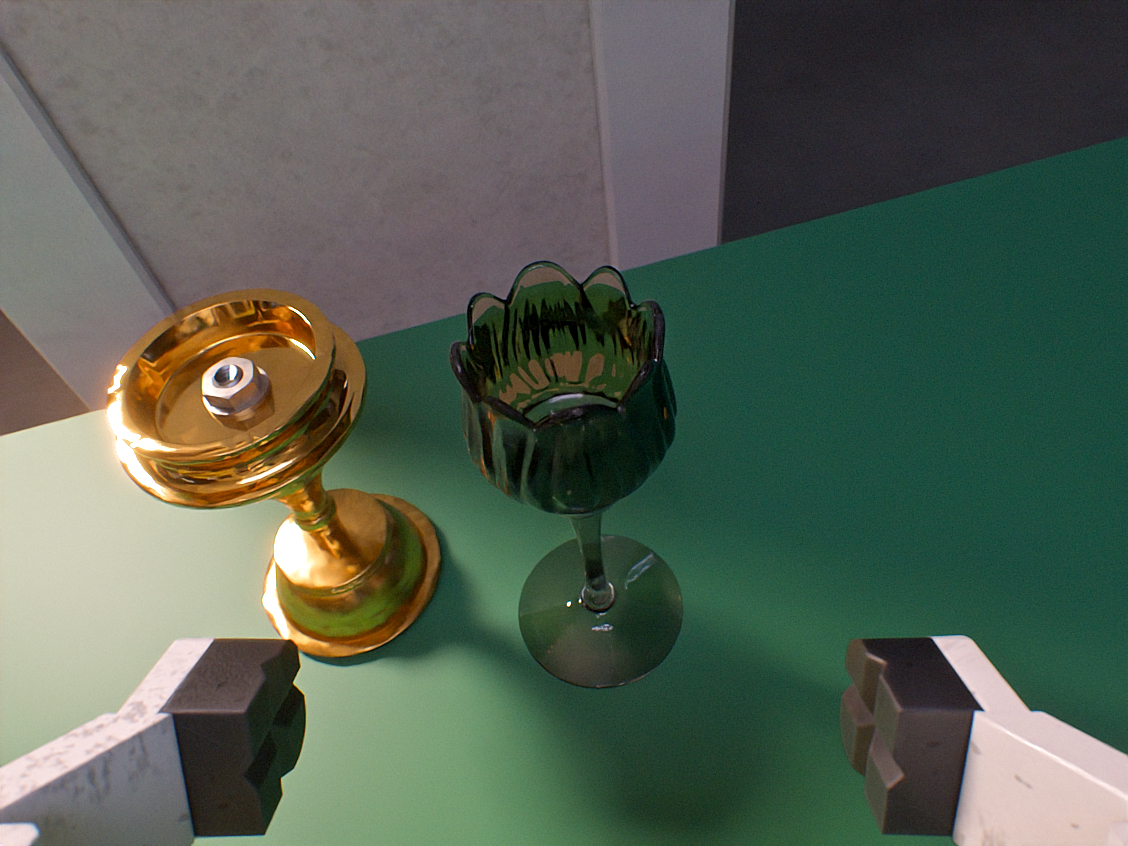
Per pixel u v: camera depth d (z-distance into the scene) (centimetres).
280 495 23.5
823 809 23.7
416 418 34.0
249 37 32.5
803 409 32.4
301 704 11.2
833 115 181.4
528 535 30.1
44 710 27.8
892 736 9.5
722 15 36.4
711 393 33.3
